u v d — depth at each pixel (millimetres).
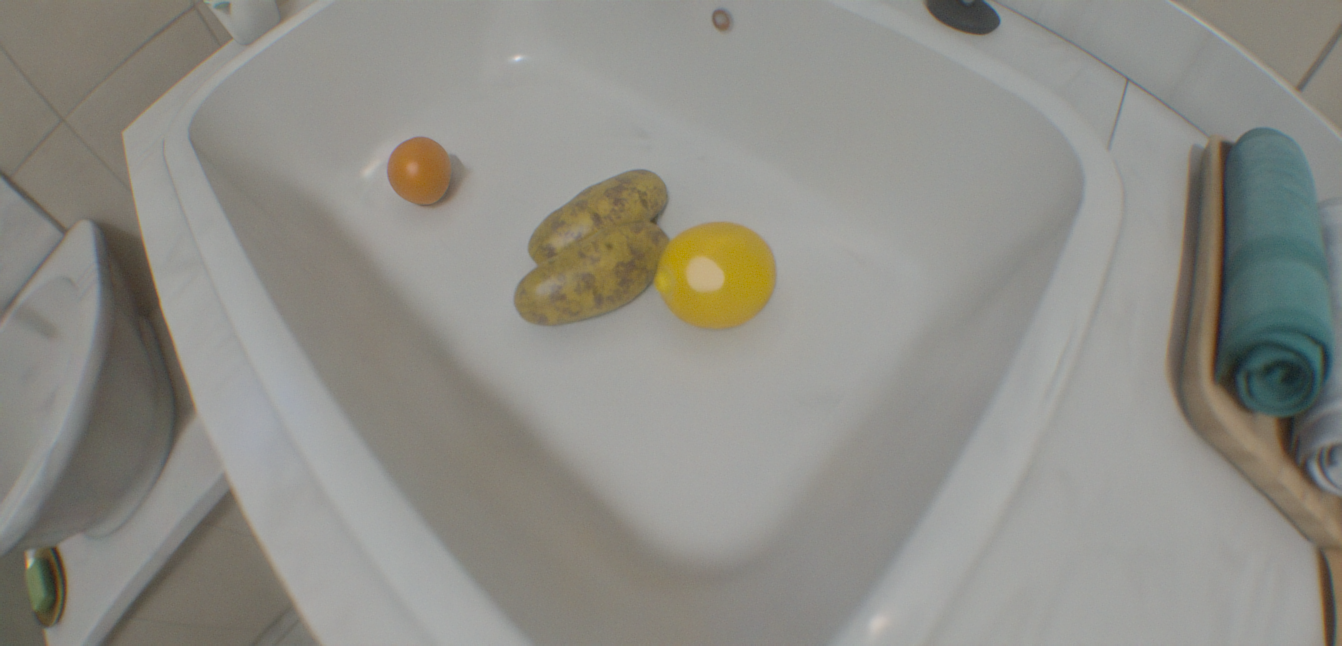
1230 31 166
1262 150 142
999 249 254
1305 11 119
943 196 285
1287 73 149
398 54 383
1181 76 200
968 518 130
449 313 342
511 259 361
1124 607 116
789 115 331
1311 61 131
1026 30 251
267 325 178
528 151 410
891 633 119
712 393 306
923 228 306
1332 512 102
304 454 154
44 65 388
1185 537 121
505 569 169
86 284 466
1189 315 158
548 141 413
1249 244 131
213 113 290
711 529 266
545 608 165
